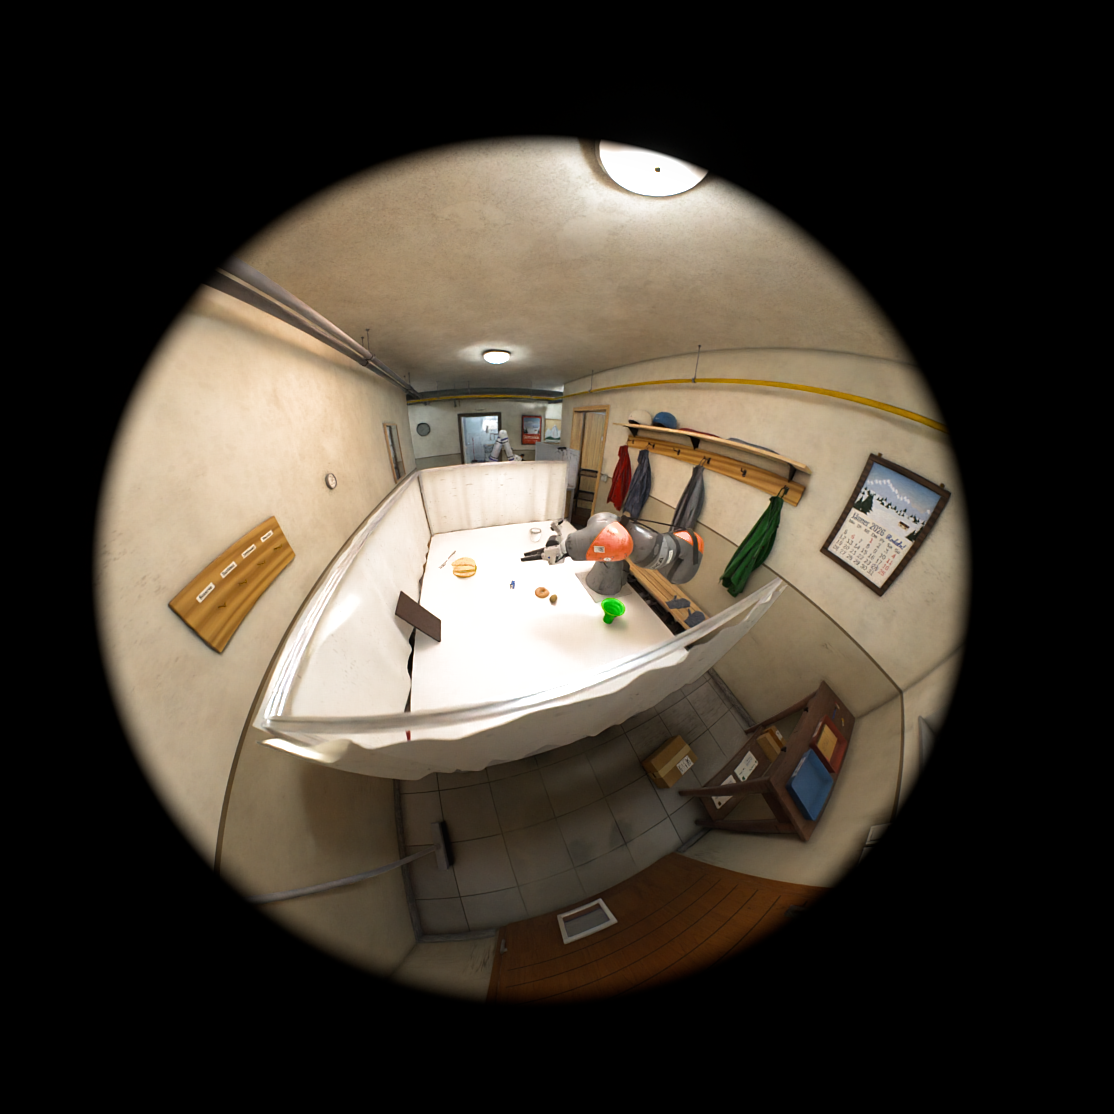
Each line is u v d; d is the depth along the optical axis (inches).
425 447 163.92
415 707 27.03
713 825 20.29
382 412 63.87
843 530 19.50
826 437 18.08
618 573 46.24
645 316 28.49
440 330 39.37
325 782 16.47
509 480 68.87
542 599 47.58
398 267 12.81
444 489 63.77
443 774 37.99
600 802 33.62
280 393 16.48
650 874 16.59
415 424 148.63
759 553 38.69
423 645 36.39
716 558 55.02
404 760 11.43
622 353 54.18
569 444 130.85
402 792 32.40
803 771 11.94
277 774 10.23
